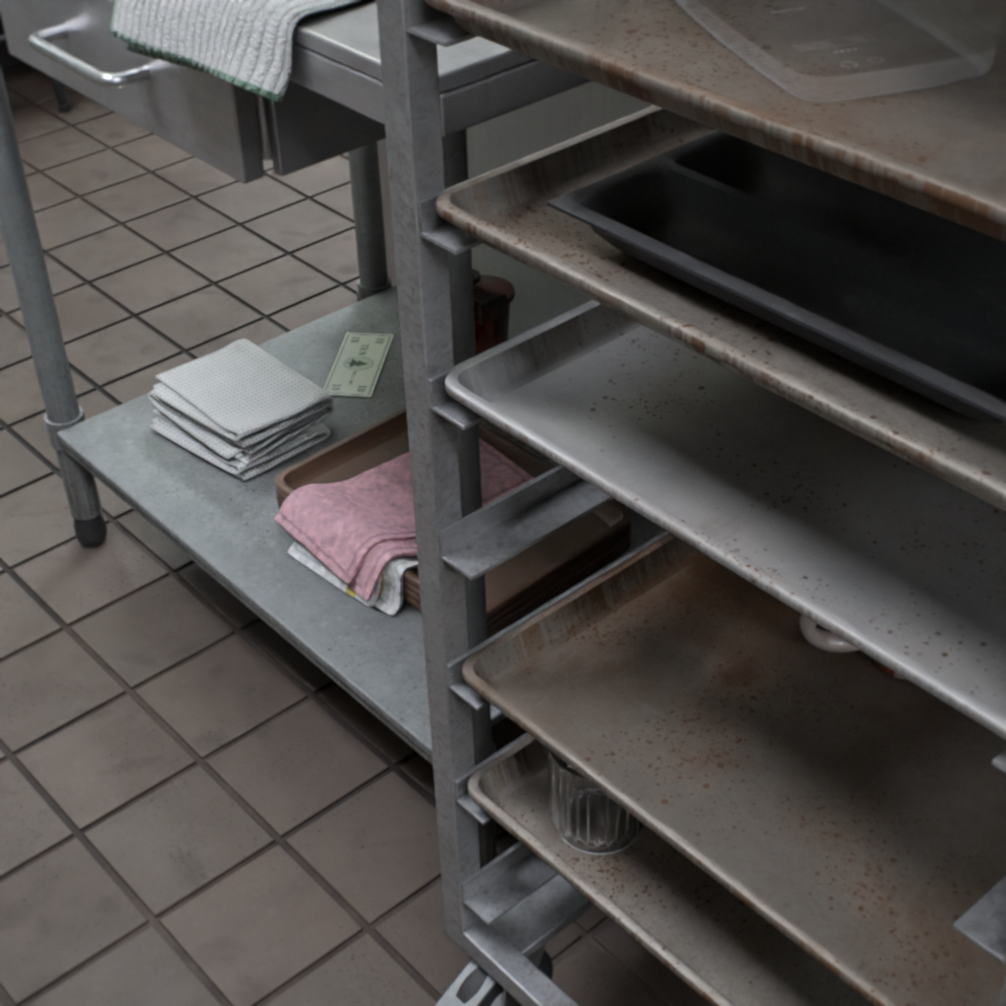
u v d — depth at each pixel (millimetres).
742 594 1243
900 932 978
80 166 3051
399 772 1741
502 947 1338
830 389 786
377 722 1800
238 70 1107
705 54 815
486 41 1056
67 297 2629
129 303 2607
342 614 1650
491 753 1477
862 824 1049
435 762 1244
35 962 1544
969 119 739
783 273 872
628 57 814
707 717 1134
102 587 2010
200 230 2816
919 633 825
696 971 1108
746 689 1156
